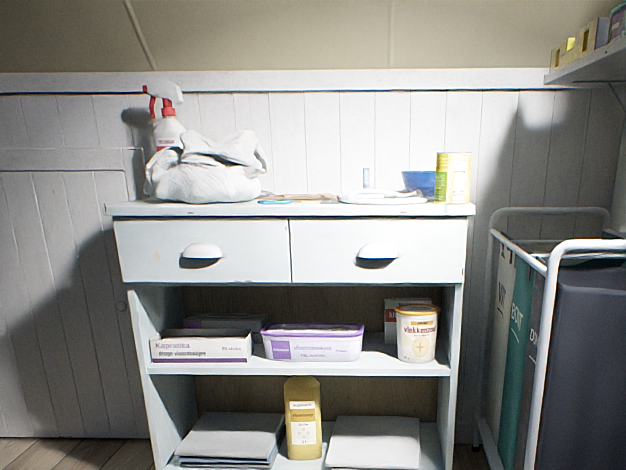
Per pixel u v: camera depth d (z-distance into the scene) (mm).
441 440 1822
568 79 1406
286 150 1749
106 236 1849
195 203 1448
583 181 1756
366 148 1740
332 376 1969
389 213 1396
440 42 1571
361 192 1547
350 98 1691
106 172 1776
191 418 1973
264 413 1959
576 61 1243
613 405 1227
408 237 1428
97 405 2076
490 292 1824
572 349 1182
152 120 1729
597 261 1507
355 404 2005
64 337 1983
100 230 1842
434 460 1771
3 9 1508
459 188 1387
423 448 1844
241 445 1742
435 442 1882
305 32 1551
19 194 1808
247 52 1609
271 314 1893
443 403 1770
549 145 1724
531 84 1650
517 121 1700
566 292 1141
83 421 2103
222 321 1773
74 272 1896
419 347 1595
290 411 1711
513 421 1520
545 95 1672
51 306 1942
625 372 1199
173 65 1651
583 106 1680
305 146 1744
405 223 1415
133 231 1443
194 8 1496
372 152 1744
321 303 1874
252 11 1501
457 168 1369
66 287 1916
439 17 1506
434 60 1622
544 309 1129
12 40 1589
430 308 1602
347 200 1423
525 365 1393
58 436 2129
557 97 1673
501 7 1479
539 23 1516
